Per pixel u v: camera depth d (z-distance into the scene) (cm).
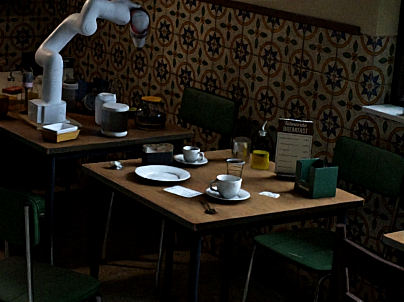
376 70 429.7
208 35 513.7
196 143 526.6
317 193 361.8
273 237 410.8
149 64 555.8
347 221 444.5
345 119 442.0
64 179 628.8
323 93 451.6
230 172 387.4
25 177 598.8
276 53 474.5
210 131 516.9
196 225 329.0
